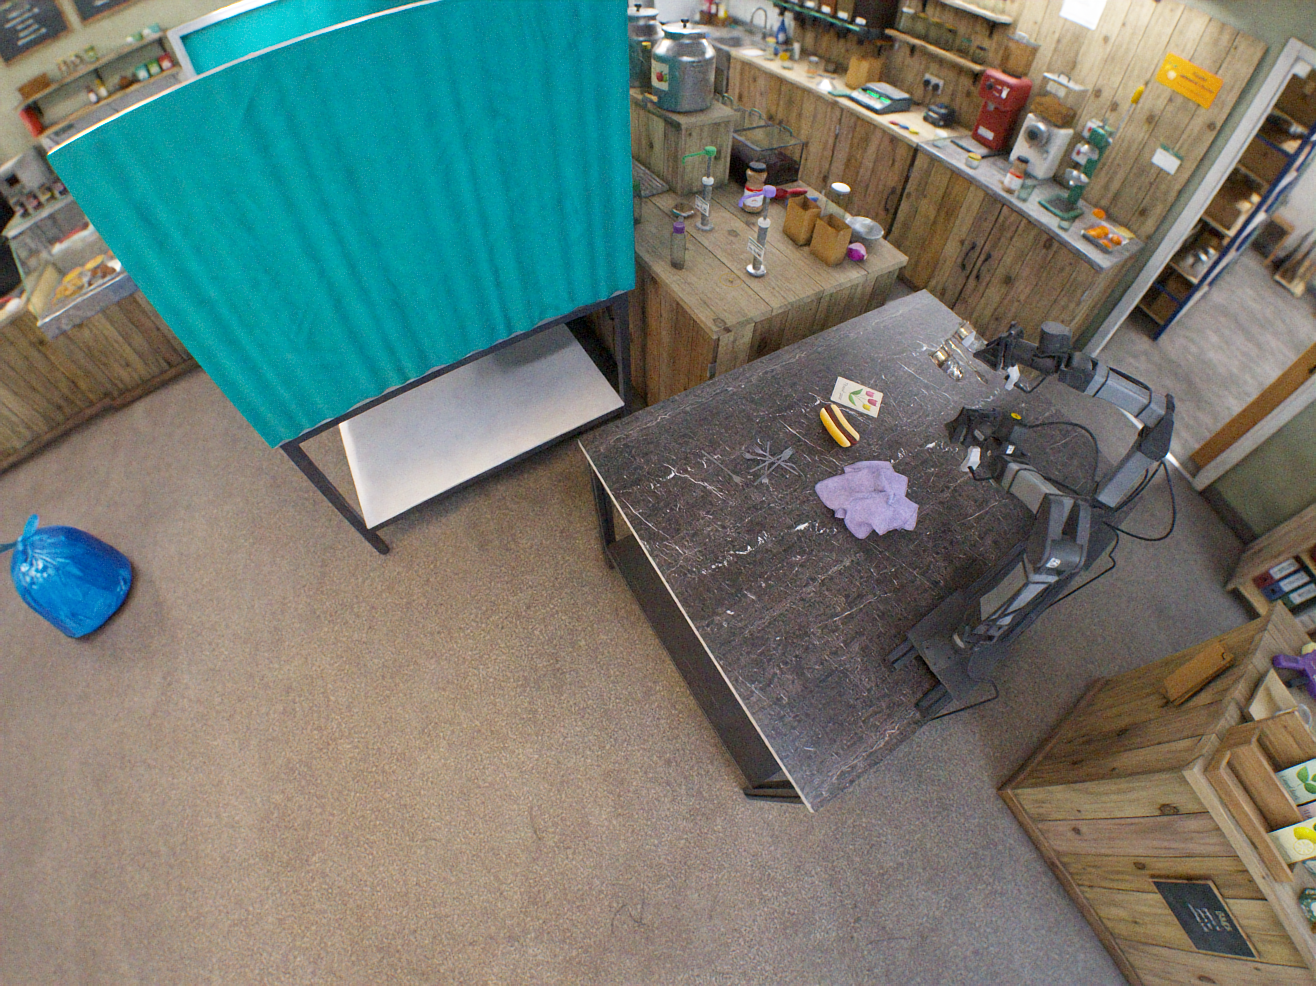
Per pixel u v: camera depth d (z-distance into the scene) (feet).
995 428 3.695
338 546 7.146
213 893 4.455
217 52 5.409
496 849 5.097
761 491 4.483
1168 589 6.582
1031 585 2.766
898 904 4.678
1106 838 3.819
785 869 4.983
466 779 5.518
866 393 5.090
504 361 8.075
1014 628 3.644
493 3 3.004
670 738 5.833
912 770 5.513
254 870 4.688
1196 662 3.952
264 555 7.027
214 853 4.724
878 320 5.717
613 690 6.148
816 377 5.208
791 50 9.965
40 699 5.440
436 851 5.043
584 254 5.188
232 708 5.762
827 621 3.851
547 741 5.799
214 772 5.276
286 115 2.817
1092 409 8.649
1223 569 6.700
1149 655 6.037
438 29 2.947
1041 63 6.953
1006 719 5.758
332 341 4.339
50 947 3.586
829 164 10.474
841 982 4.252
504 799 5.413
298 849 4.897
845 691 3.556
